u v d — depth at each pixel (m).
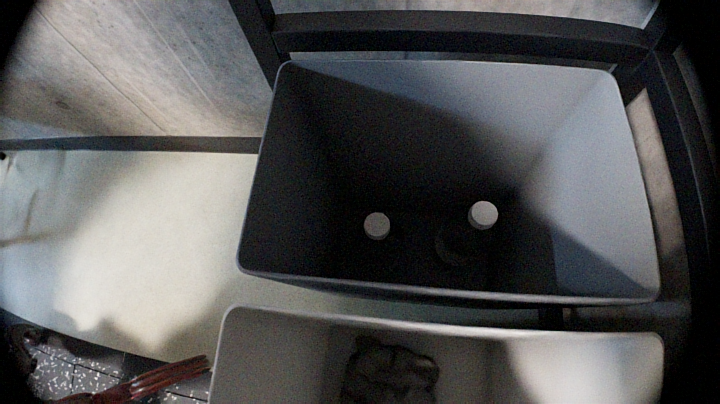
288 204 0.315
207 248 0.613
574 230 0.295
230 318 0.214
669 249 0.258
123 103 0.545
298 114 0.332
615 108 0.240
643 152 0.302
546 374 0.314
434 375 0.477
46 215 0.689
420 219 0.584
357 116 0.346
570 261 0.297
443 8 0.323
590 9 0.292
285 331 0.322
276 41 0.278
